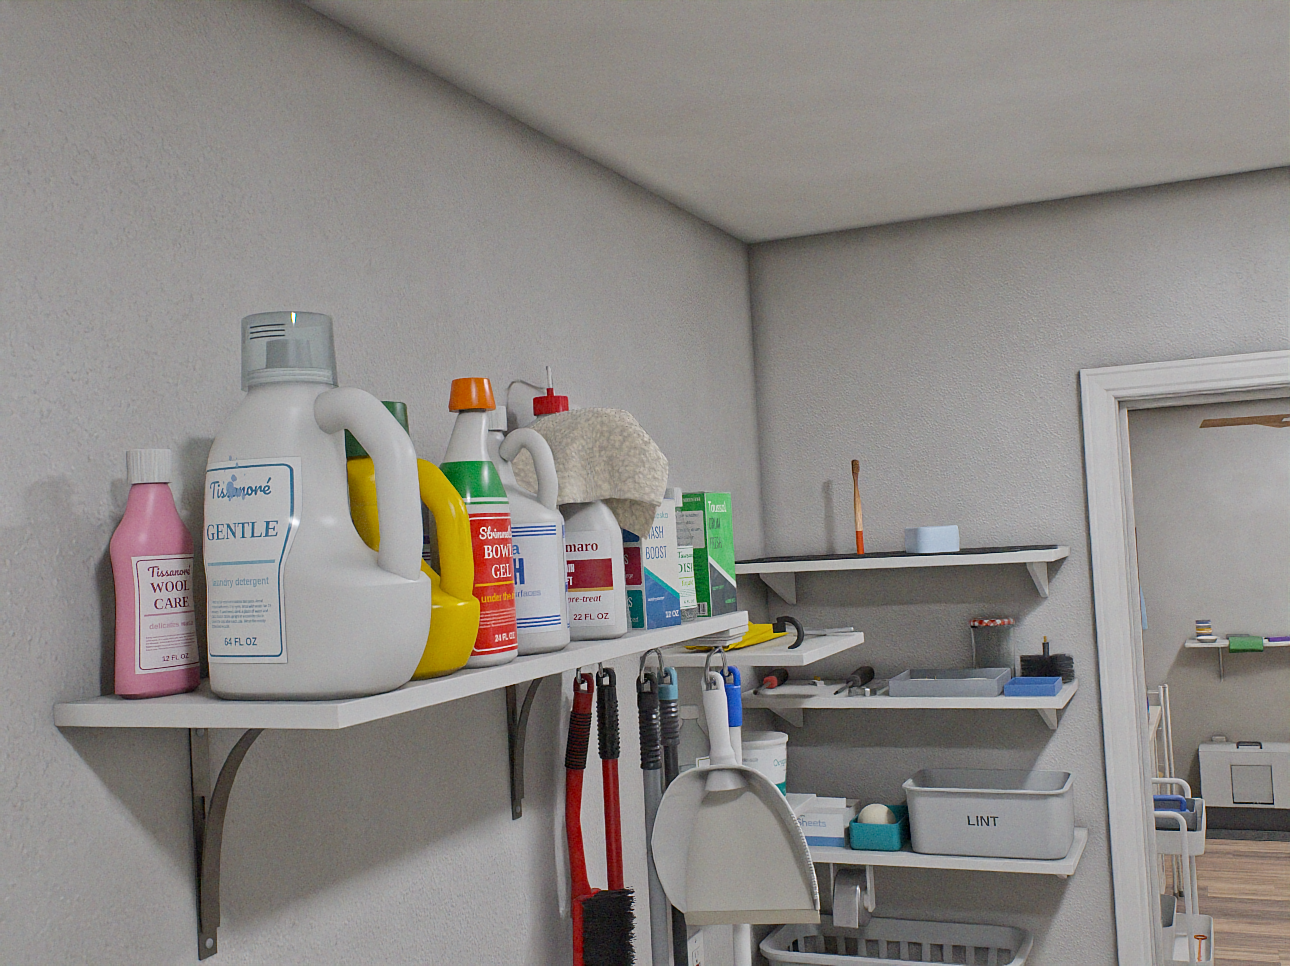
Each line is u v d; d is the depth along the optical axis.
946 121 2.001
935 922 2.595
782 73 1.749
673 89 1.789
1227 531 7.918
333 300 1.459
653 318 2.293
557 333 1.953
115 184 1.177
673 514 1.597
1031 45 1.695
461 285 1.711
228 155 1.317
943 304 2.623
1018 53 1.722
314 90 1.452
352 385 1.481
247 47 1.354
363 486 1.124
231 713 1.006
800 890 1.725
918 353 2.642
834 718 2.703
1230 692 7.903
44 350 1.094
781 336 2.756
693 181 2.266
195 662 1.116
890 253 2.667
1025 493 2.556
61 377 1.108
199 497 1.249
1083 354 2.516
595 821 1.965
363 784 1.453
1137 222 2.480
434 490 1.122
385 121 1.575
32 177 1.094
